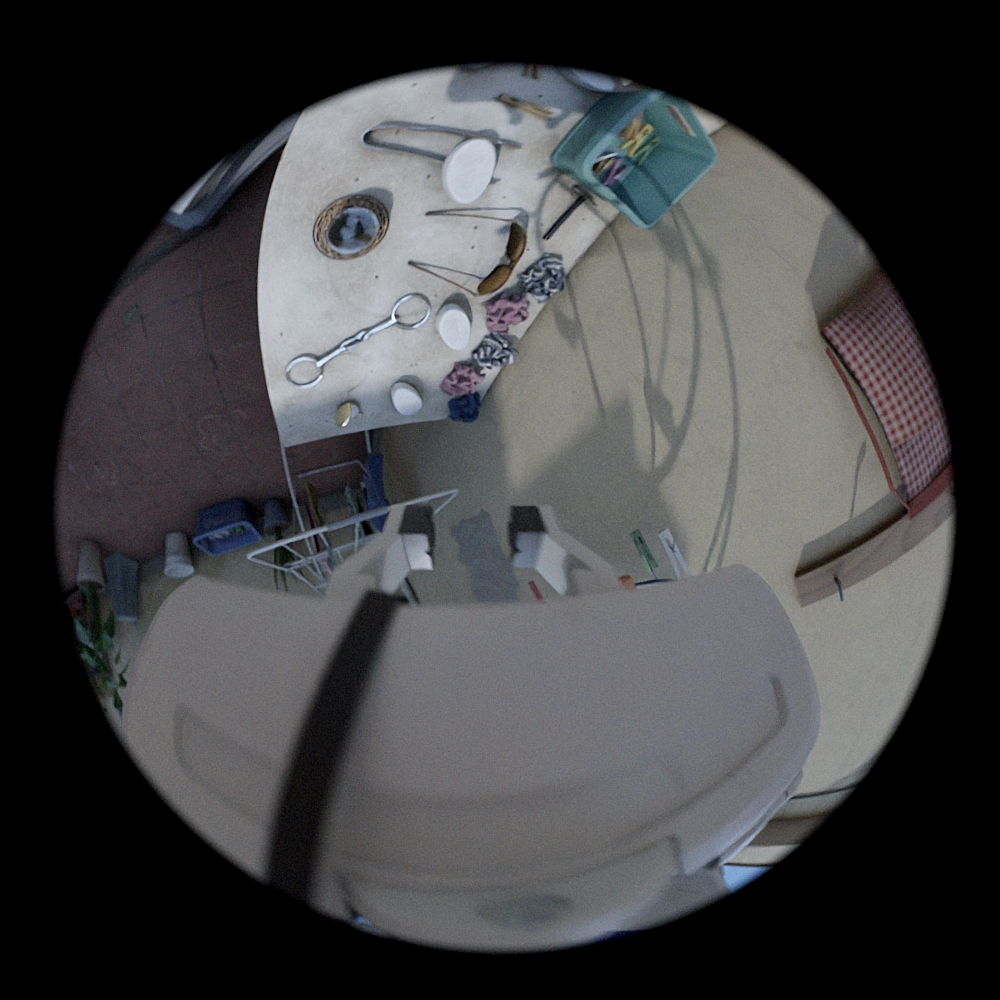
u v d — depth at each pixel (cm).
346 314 24.7
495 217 19.2
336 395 37.3
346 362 32.5
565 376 44.0
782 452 20.0
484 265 27.2
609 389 38.4
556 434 50.2
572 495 51.6
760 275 11.8
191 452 65.6
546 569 8.7
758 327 16.4
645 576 42.8
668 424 32.8
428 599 165.4
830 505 14.9
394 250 19.2
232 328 42.8
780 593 22.5
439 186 12.2
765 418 20.8
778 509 22.1
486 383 57.3
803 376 14.0
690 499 33.3
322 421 40.5
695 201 10.4
